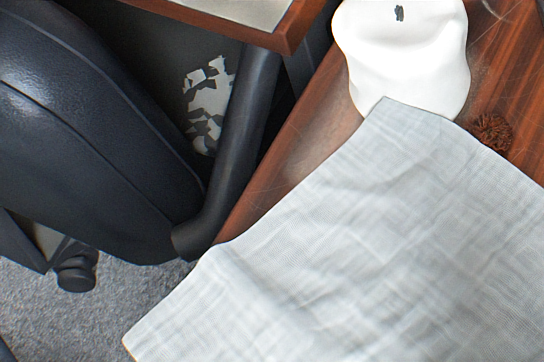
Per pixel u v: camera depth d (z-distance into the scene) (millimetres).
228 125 751
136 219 733
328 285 551
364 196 583
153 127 706
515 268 550
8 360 820
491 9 665
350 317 538
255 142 755
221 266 549
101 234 754
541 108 616
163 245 795
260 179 595
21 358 1275
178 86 958
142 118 692
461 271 551
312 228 572
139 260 821
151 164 710
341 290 548
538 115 613
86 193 679
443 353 523
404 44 561
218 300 544
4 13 609
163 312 546
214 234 753
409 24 576
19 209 799
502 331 528
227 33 664
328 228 572
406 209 576
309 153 605
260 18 640
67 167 646
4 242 929
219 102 945
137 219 734
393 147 601
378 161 597
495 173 584
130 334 541
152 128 706
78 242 1275
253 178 596
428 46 559
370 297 545
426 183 586
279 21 639
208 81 960
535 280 546
